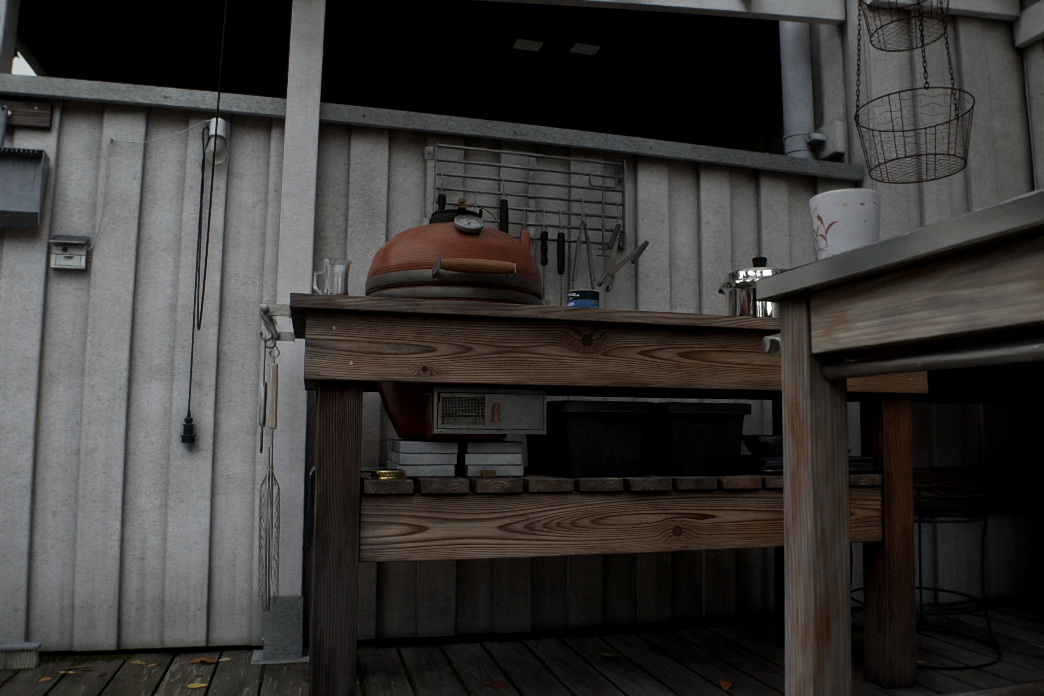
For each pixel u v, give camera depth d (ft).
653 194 8.617
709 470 6.045
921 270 2.424
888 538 6.257
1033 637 7.574
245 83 12.121
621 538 5.694
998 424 9.158
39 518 6.793
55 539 6.811
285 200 7.251
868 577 6.427
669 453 6.003
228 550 7.193
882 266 2.488
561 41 11.443
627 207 8.598
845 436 2.976
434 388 5.543
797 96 9.898
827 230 2.945
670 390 7.654
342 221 7.763
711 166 8.847
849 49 9.517
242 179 7.543
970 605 8.985
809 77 9.956
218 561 7.160
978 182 9.430
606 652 7.255
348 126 7.868
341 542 5.138
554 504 5.586
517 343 5.485
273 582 6.224
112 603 6.821
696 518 5.866
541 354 5.524
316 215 7.700
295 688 6.121
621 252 8.528
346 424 5.219
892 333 2.543
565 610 7.985
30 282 6.890
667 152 8.548
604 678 6.487
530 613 7.814
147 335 7.183
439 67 12.063
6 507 6.666
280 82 12.186
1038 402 9.028
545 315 5.459
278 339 6.656
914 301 2.450
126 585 6.931
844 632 2.897
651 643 7.544
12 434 6.735
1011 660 6.819
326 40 10.930
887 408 6.369
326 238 7.705
